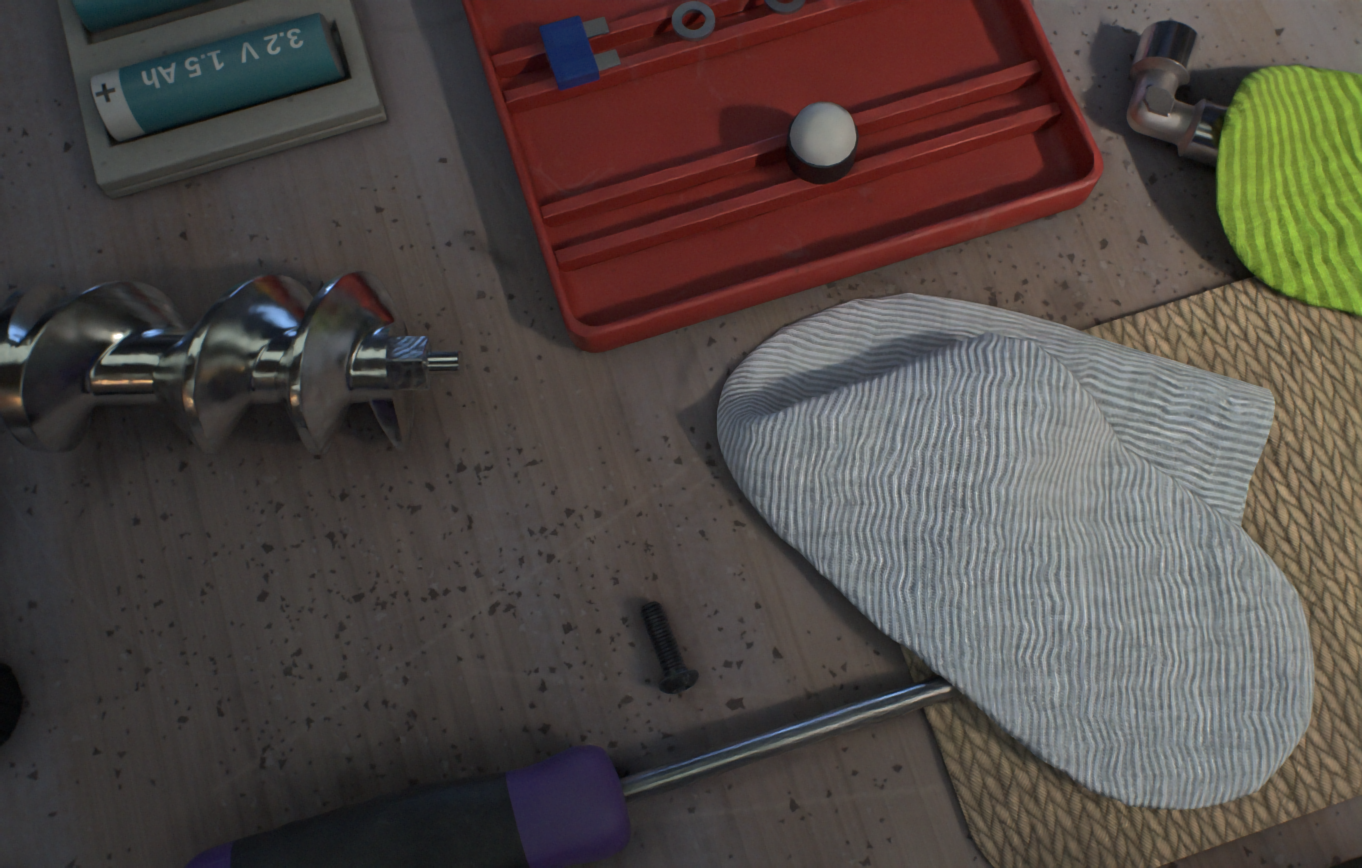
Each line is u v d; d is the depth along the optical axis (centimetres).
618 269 33.8
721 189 34.4
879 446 30.9
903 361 32.9
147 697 31.1
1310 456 32.5
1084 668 30.4
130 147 34.3
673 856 30.0
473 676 31.2
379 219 34.6
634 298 33.6
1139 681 30.5
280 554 32.1
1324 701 30.8
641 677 31.2
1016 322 33.2
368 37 36.2
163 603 31.7
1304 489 32.3
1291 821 30.2
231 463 32.7
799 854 30.1
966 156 34.7
